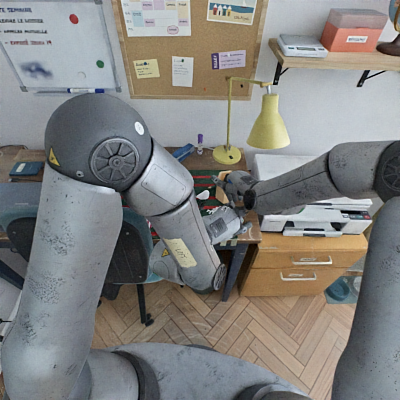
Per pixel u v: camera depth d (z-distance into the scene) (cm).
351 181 29.6
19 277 115.5
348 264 104.1
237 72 88.0
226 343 123.3
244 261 118.9
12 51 82.2
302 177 37.5
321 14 75.7
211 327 128.2
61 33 78.4
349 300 138.3
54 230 21.6
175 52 82.8
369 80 91.4
